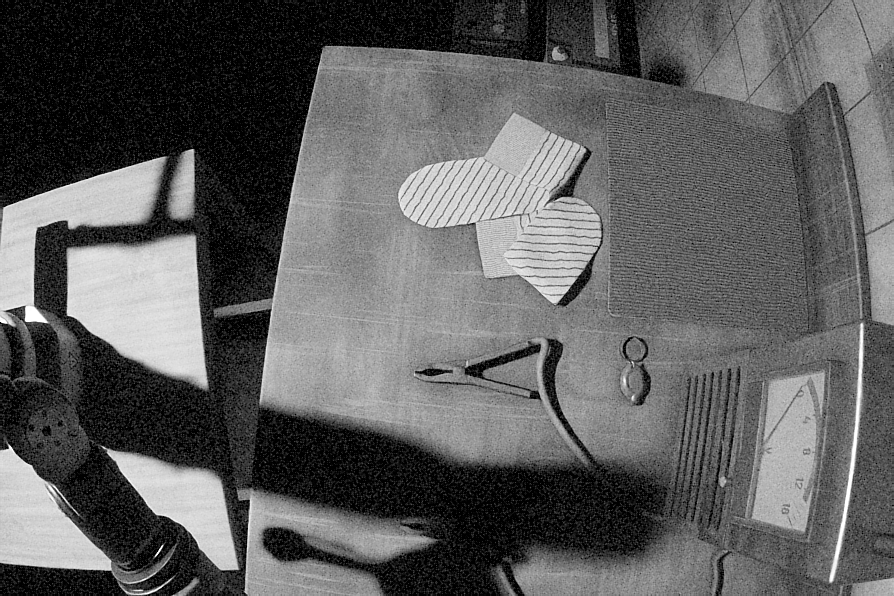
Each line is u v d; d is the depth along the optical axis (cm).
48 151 156.2
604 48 122.6
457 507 51.3
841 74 50.7
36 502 51.4
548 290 54.5
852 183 49.1
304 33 163.6
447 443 52.6
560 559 50.1
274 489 51.5
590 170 58.5
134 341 55.6
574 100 60.4
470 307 55.4
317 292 55.7
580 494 51.5
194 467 52.9
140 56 163.3
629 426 52.8
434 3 147.3
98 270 57.3
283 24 164.6
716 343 54.5
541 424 53.0
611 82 61.0
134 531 31.0
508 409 53.3
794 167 59.1
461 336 54.8
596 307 55.4
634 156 58.7
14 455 52.5
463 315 55.2
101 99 159.9
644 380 53.1
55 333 51.2
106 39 165.7
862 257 47.3
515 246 55.2
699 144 59.2
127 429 53.6
